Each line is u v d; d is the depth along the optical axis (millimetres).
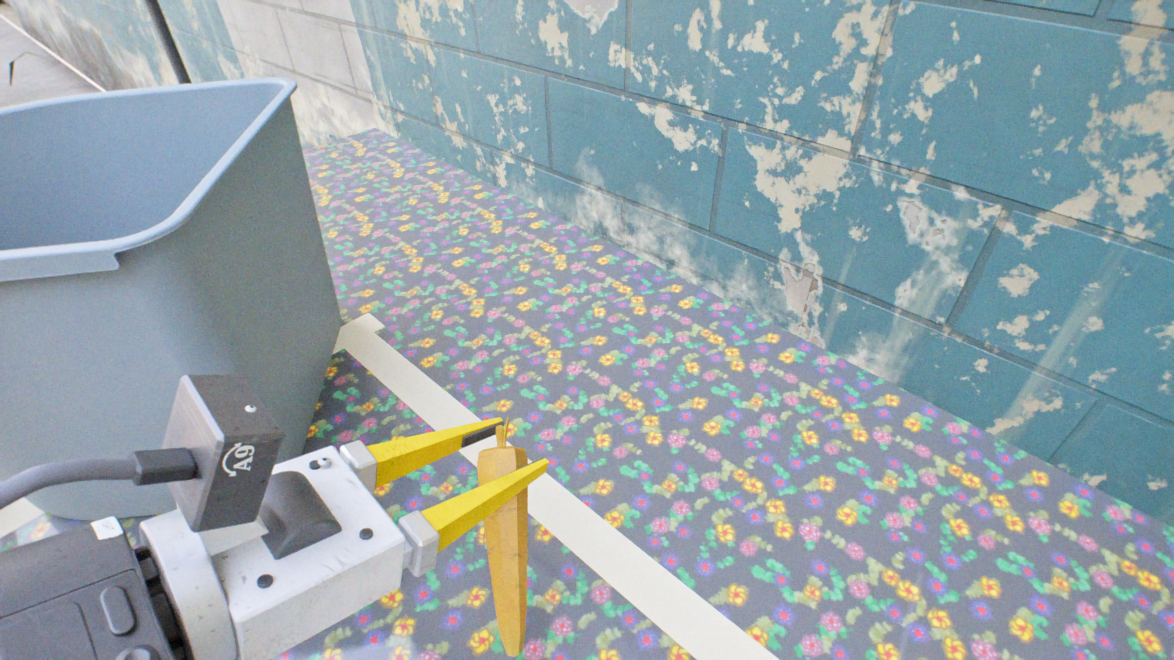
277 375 459
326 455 290
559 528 455
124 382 362
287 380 481
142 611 190
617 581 421
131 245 292
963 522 450
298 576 230
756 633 390
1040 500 463
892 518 455
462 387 576
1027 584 409
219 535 213
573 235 795
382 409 555
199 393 200
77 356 342
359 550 248
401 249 776
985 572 418
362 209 866
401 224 828
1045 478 479
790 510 463
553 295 690
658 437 523
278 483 251
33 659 167
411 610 406
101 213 550
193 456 195
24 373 346
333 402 563
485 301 684
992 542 436
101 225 555
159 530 216
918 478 483
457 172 958
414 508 470
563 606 407
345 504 267
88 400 368
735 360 599
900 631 388
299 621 234
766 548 438
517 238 792
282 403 468
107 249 289
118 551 198
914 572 420
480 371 593
